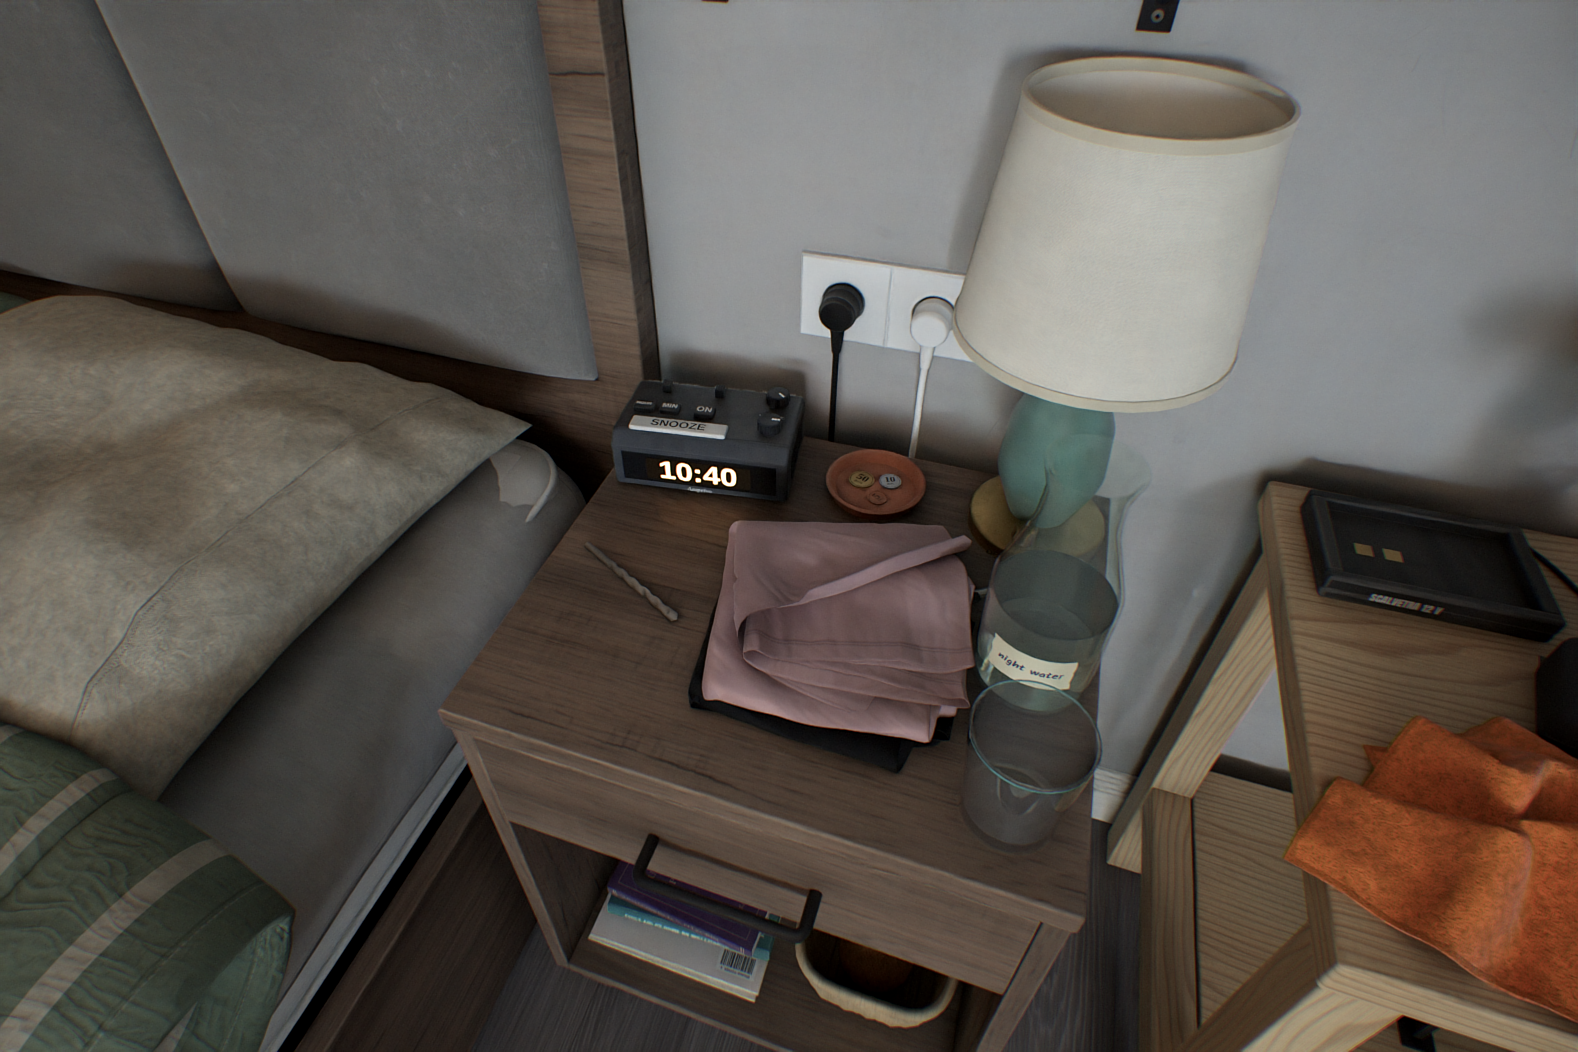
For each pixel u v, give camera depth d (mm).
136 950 460
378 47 706
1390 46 548
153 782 560
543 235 786
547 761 632
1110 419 661
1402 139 577
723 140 739
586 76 696
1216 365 558
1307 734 563
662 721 623
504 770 668
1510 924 460
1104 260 509
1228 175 474
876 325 796
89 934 458
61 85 855
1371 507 689
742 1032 909
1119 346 534
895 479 807
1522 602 626
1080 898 526
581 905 963
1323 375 696
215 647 603
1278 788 1030
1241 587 859
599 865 992
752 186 757
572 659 666
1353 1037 537
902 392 845
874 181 718
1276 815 959
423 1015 778
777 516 782
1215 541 834
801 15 653
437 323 895
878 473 816
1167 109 591
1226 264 509
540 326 856
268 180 840
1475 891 457
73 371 779
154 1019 446
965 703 606
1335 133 588
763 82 696
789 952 966
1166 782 976
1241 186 481
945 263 744
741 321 855
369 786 663
